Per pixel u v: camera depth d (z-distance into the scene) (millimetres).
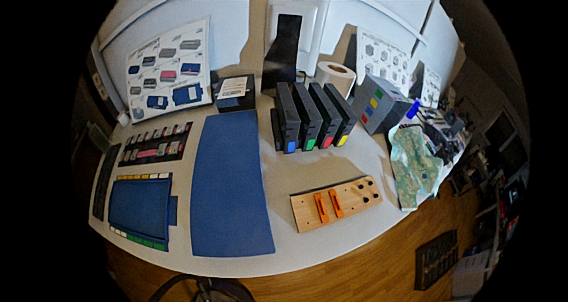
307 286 620
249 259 166
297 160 305
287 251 187
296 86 302
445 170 361
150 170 206
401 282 566
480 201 1088
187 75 299
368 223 231
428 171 306
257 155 264
